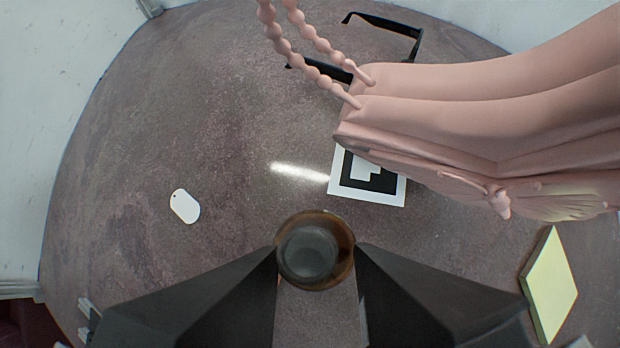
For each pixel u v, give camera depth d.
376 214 0.219
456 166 0.104
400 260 0.067
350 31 0.310
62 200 0.265
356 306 0.191
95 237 0.234
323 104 0.265
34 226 0.219
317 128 0.255
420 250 0.202
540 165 0.054
